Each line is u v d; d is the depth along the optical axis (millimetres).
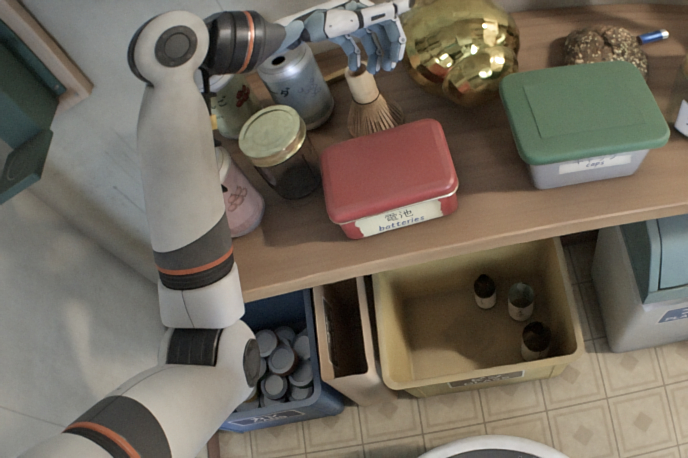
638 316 1027
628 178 571
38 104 554
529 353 1251
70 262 934
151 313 1229
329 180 553
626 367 1316
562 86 514
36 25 466
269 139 540
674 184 560
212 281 481
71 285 931
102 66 604
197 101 396
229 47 386
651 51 619
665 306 976
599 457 1268
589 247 1419
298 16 419
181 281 466
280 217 628
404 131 556
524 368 1117
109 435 320
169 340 502
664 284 840
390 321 1266
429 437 1350
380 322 1196
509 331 1386
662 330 1160
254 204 596
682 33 622
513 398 1343
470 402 1358
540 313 1386
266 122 548
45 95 568
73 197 869
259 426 1382
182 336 502
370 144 558
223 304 489
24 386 749
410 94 650
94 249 1024
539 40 648
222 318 494
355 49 515
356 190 544
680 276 830
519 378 1285
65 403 859
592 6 656
